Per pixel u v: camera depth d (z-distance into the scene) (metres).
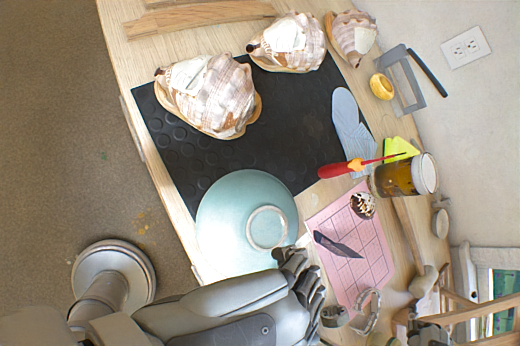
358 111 0.498
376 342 0.404
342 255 0.397
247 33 0.419
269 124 0.400
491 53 0.356
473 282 0.556
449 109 0.504
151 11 0.349
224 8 0.386
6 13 0.869
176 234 1.157
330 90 0.472
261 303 0.081
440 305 0.534
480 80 0.405
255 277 0.087
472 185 0.510
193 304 0.073
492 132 0.422
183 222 0.326
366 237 0.455
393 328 0.458
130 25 0.323
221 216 0.310
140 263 0.956
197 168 0.341
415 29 0.490
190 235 0.327
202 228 0.319
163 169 0.326
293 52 0.370
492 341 0.332
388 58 0.525
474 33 0.367
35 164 0.919
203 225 0.318
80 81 1.056
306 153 0.421
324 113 0.454
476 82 0.416
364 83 0.533
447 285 0.575
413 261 0.520
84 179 1.016
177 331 0.065
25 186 0.884
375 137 0.515
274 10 0.432
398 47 0.489
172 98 0.316
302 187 0.407
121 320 0.059
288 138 0.411
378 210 0.484
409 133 0.584
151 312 0.068
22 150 0.896
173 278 1.114
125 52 0.324
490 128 0.424
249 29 0.422
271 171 0.388
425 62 0.509
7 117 0.870
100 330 0.053
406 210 0.487
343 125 0.467
